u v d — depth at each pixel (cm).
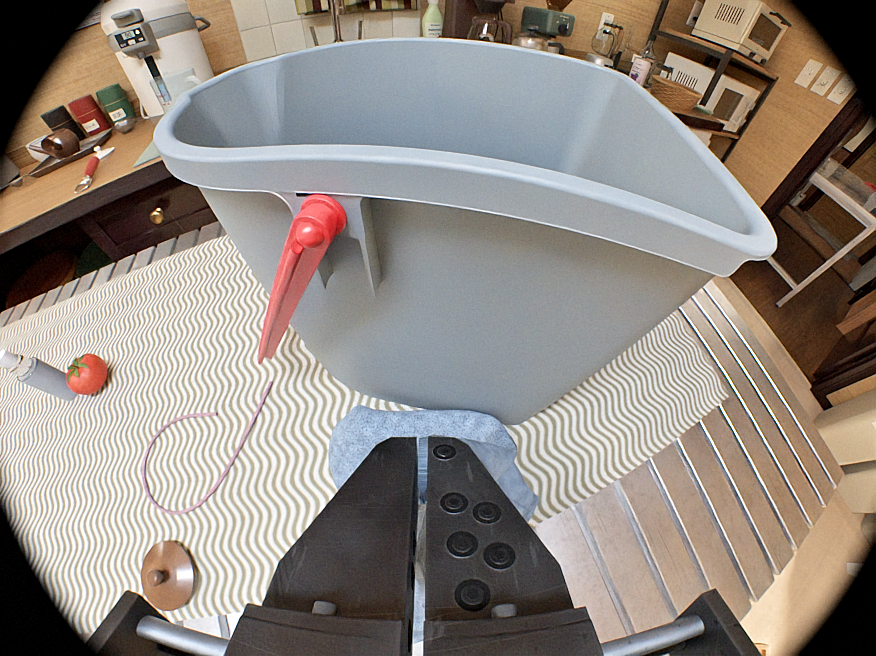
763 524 23.1
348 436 24.9
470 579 6.0
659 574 21.8
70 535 18.3
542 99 26.5
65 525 18.7
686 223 7.0
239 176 8.4
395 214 10.2
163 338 32.9
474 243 10.7
